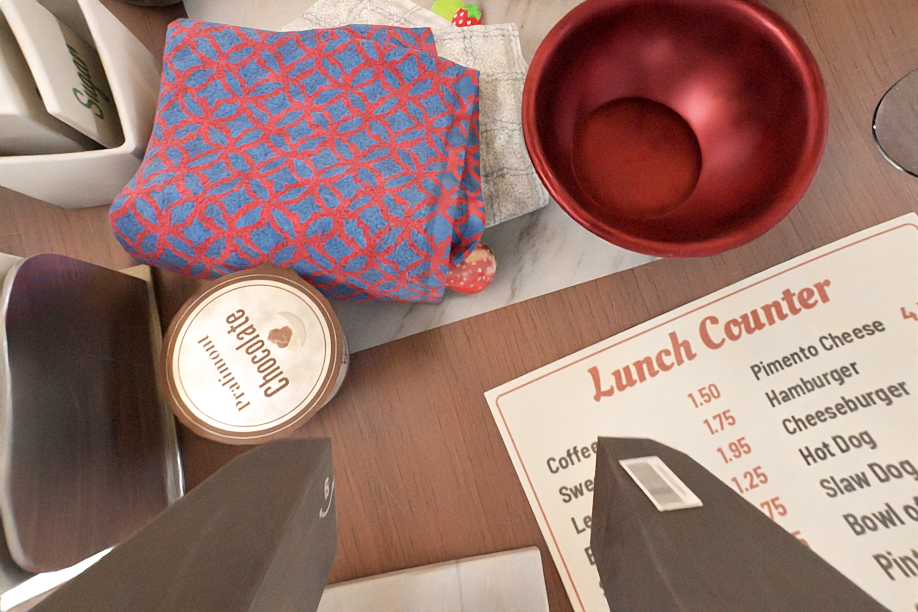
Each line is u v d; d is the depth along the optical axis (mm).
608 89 330
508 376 296
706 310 306
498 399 291
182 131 261
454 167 267
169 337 237
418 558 275
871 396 300
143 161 259
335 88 272
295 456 90
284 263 242
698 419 293
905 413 298
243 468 87
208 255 245
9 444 203
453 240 261
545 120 303
